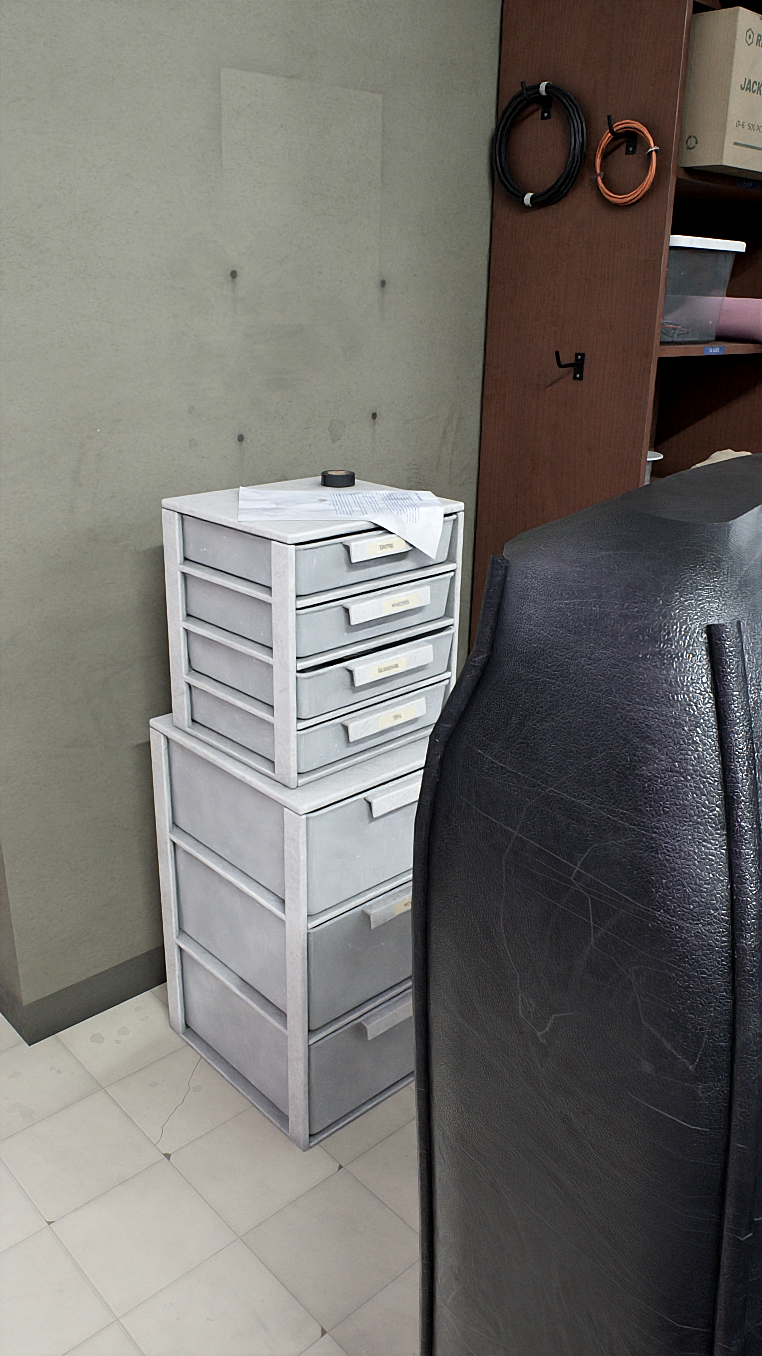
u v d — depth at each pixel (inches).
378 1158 64.35
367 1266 57.06
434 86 73.39
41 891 70.05
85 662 67.47
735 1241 12.01
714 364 96.32
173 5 58.96
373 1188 62.15
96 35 56.54
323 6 65.54
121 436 64.68
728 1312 12.27
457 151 76.55
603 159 71.60
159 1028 75.11
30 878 69.17
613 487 77.44
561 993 13.14
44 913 70.70
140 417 65.20
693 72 66.82
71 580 65.13
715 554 12.68
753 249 90.96
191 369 66.69
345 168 70.28
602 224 72.89
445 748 15.03
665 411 101.28
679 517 13.37
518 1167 14.40
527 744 13.44
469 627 93.00
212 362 67.60
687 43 65.64
